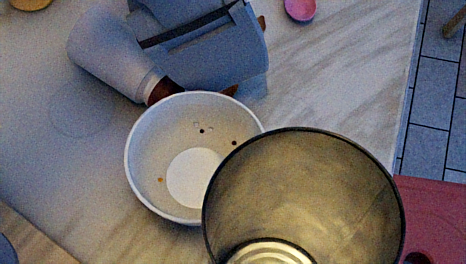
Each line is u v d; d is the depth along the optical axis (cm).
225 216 36.1
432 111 131.6
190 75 43.9
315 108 50.8
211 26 39.6
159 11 37.5
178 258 47.0
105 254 47.5
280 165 32.3
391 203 27.5
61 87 53.1
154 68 48.0
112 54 47.9
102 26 48.0
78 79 53.2
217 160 48.6
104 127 51.4
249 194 35.7
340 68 52.0
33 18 55.8
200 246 47.2
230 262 46.2
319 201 36.1
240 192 34.3
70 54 49.9
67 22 55.4
